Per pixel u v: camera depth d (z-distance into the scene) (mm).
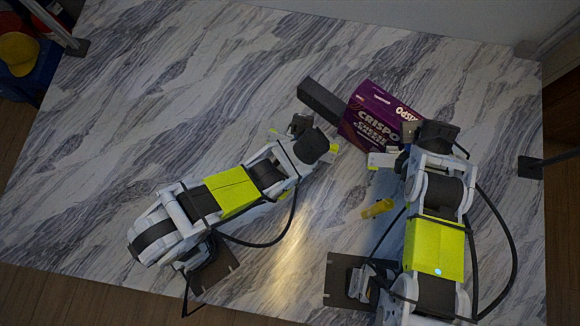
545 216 1508
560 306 1405
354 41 927
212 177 470
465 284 754
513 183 818
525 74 900
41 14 771
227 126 856
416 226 406
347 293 701
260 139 847
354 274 682
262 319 1387
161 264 435
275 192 523
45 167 825
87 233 782
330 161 678
